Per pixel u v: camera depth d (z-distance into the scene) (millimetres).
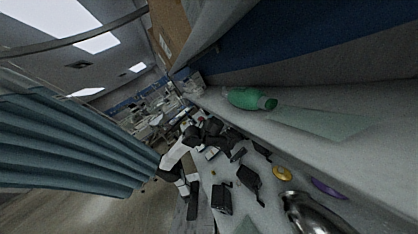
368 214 376
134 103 5790
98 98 5539
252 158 614
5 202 6023
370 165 172
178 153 385
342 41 258
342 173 173
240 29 403
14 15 1313
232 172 610
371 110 222
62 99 1067
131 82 5776
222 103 542
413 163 166
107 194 1573
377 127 200
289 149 220
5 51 954
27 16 1343
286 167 511
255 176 445
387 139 187
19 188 6110
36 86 1004
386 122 202
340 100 258
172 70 729
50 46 986
